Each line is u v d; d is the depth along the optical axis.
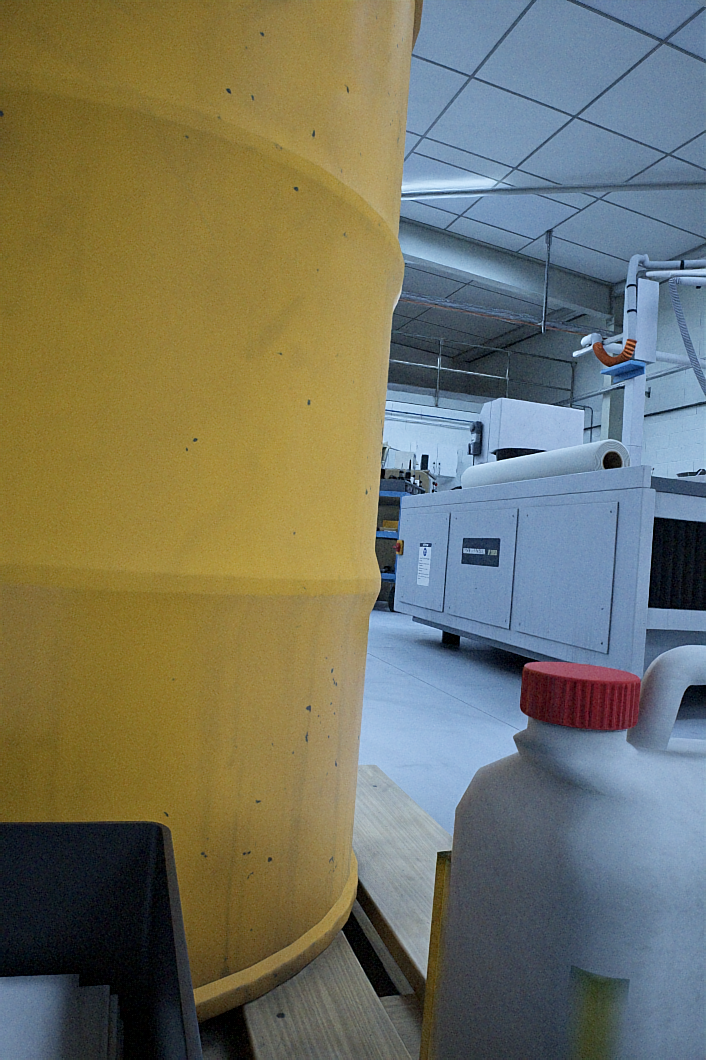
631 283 5.951
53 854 0.364
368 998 0.510
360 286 0.575
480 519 3.185
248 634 0.492
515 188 8.327
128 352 0.442
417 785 1.466
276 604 0.500
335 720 0.578
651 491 2.184
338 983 0.526
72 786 0.430
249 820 0.498
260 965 0.507
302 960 0.536
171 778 0.459
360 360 0.582
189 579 0.455
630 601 2.187
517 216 9.207
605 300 10.791
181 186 0.455
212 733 0.475
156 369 0.450
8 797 0.419
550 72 6.326
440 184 8.736
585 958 0.256
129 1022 0.373
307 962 0.543
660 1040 0.253
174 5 0.450
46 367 0.426
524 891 0.285
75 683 0.431
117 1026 0.329
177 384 0.456
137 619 0.444
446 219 9.641
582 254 9.953
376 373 0.619
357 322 0.574
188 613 0.460
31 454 0.424
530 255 10.300
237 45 0.472
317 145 0.516
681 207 8.209
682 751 0.327
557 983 0.263
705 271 5.868
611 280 10.645
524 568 2.793
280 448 0.505
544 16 5.654
